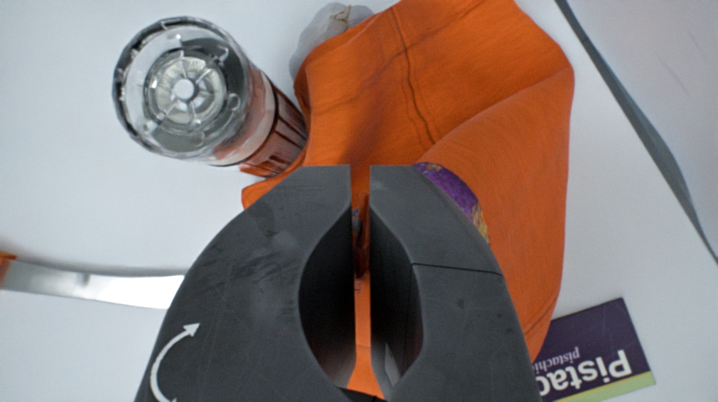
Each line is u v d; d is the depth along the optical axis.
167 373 0.078
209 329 0.084
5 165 0.321
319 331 0.117
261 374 0.077
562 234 0.251
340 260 0.120
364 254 0.149
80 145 0.317
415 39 0.269
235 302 0.089
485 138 0.205
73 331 0.313
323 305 0.116
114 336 0.310
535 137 0.226
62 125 0.318
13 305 0.317
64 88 0.319
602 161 0.286
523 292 0.228
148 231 0.310
